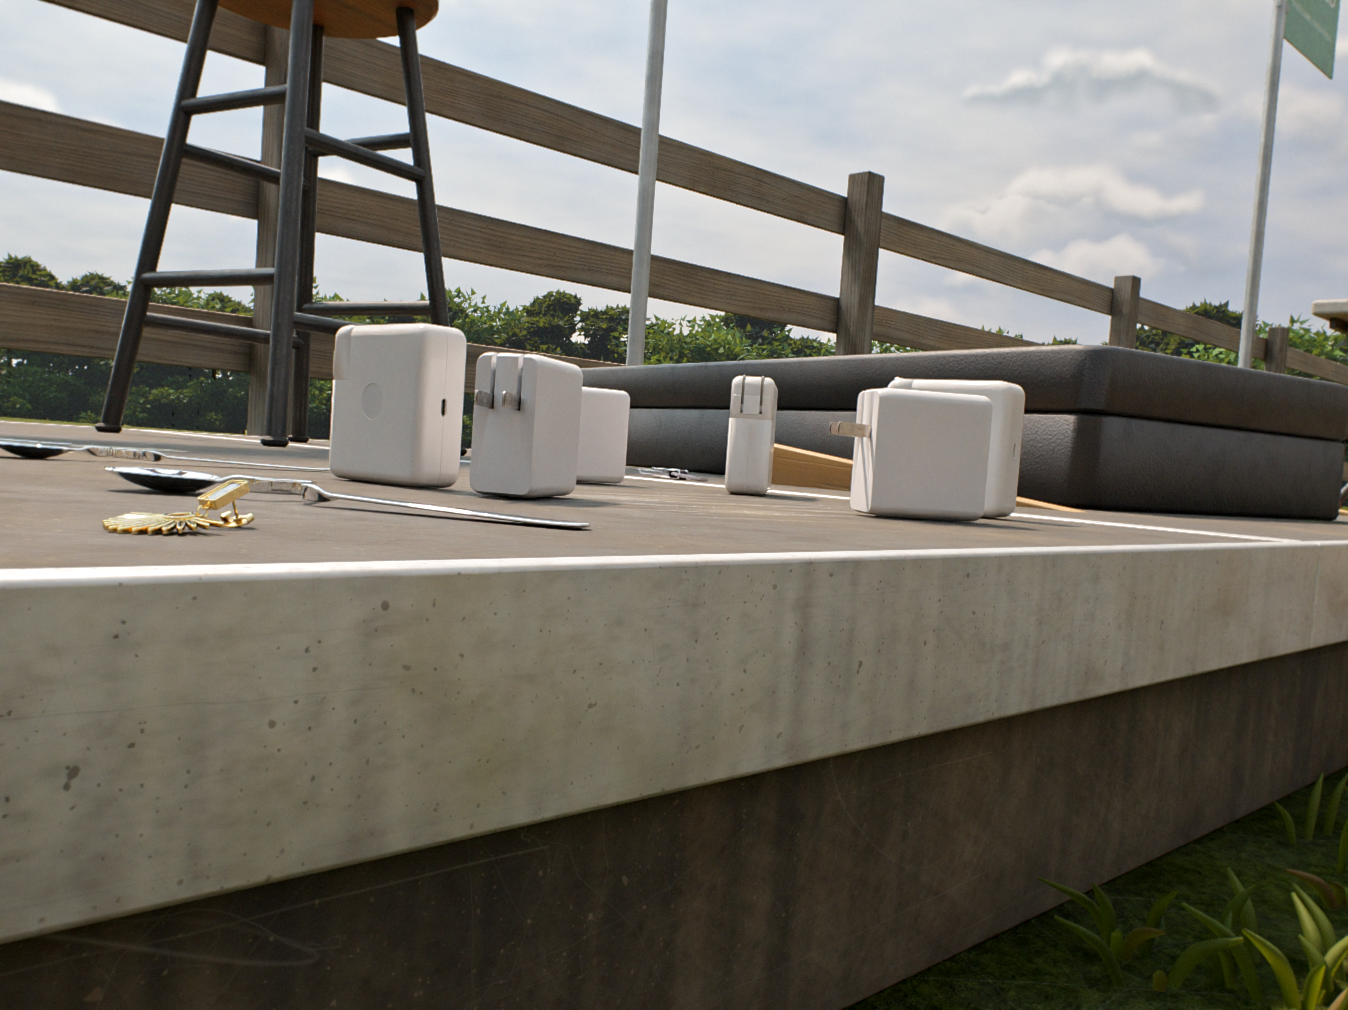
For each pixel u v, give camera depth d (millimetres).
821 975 362
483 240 3148
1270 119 3442
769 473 800
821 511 623
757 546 353
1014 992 395
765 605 311
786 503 699
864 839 372
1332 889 519
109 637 193
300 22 1365
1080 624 444
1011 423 667
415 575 234
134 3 2474
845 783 362
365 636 227
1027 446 1056
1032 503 959
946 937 413
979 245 4897
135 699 197
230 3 1552
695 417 1521
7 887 185
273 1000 231
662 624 284
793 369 1349
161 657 199
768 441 775
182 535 268
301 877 233
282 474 622
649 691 283
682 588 288
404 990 253
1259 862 550
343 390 595
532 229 3260
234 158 1544
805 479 1130
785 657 319
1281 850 571
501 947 271
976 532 518
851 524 513
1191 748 561
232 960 224
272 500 410
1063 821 471
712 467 1484
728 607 301
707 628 296
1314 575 639
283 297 1328
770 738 318
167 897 204
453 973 261
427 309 1568
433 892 256
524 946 275
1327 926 430
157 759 200
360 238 2892
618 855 295
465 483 669
